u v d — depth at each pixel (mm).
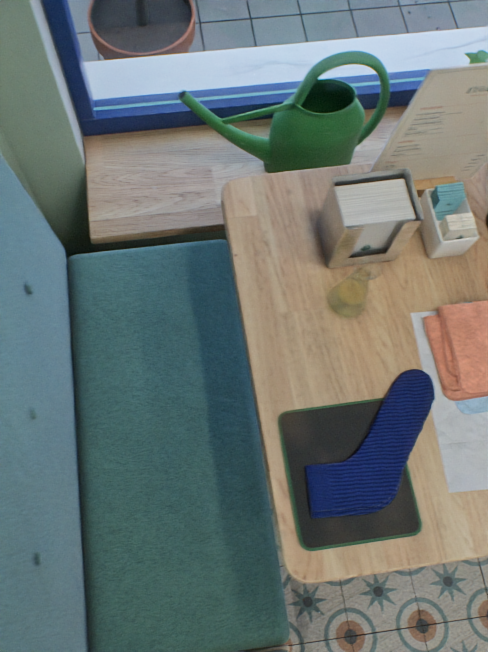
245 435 1100
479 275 910
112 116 1265
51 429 930
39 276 983
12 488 739
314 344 868
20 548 737
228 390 1128
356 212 815
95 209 1246
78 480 1096
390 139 795
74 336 1162
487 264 917
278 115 1140
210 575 1019
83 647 932
